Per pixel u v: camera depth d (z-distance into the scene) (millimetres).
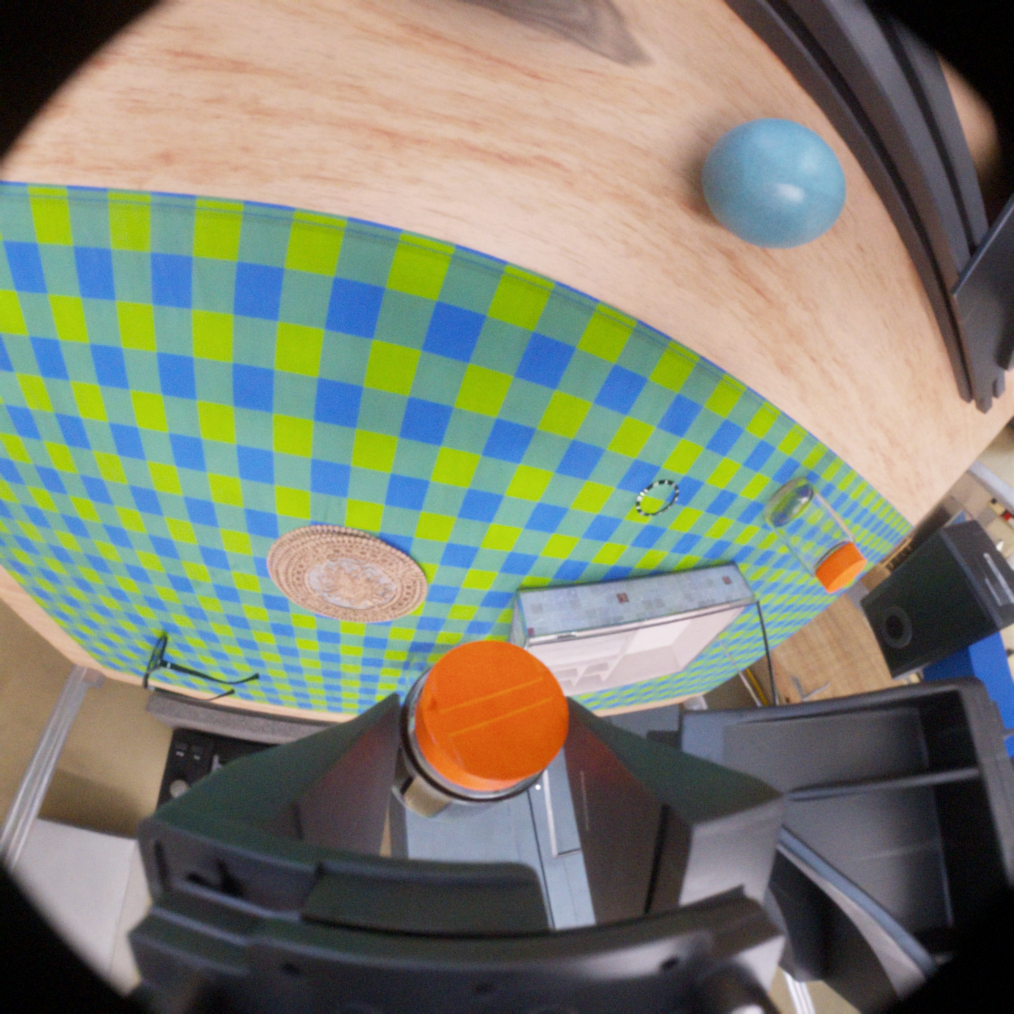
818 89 77
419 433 201
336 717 534
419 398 186
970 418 275
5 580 197
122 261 94
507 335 171
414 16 64
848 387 220
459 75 83
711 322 177
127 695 739
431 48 74
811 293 164
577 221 135
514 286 154
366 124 91
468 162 111
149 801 579
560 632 289
